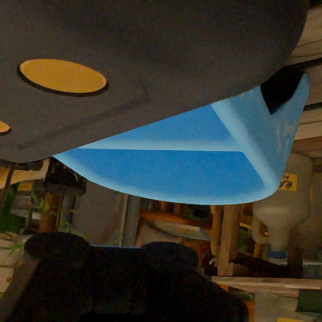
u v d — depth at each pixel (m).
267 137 0.433
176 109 0.171
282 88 0.521
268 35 0.146
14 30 0.144
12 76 0.170
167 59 0.145
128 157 0.569
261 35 0.145
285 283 1.754
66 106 0.185
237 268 1.916
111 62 0.148
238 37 0.143
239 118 0.373
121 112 0.178
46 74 0.167
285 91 0.525
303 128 0.596
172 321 0.158
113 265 0.163
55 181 0.748
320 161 1.960
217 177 0.559
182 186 0.572
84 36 0.139
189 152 0.575
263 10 0.143
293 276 2.122
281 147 0.469
